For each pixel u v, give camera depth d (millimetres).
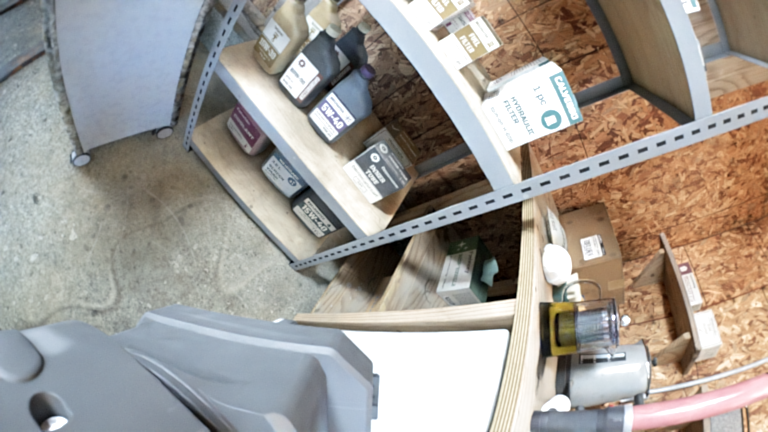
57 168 414
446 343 488
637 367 339
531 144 848
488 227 1181
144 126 608
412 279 822
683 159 555
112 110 437
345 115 594
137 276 611
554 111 381
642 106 553
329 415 84
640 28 262
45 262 357
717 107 364
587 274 698
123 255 587
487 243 1246
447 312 533
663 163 615
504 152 456
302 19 479
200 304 752
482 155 436
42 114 339
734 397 88
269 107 578
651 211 745
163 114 630
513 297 1296
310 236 1045
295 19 465
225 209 903
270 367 70
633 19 266
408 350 535
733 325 358
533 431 292
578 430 244
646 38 263
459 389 388
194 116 662
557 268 459
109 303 515
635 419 192
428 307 845
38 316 298
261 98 565
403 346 553
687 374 426
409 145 796
